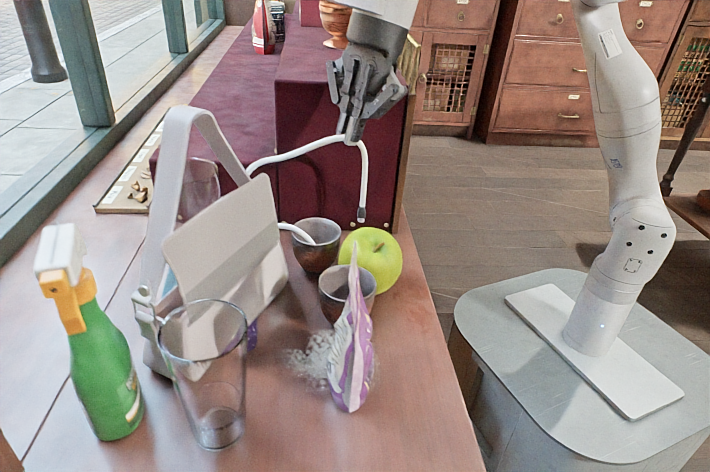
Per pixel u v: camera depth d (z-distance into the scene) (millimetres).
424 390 540
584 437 785
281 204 774
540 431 806
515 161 2526
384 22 542
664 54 2465
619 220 791
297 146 718
